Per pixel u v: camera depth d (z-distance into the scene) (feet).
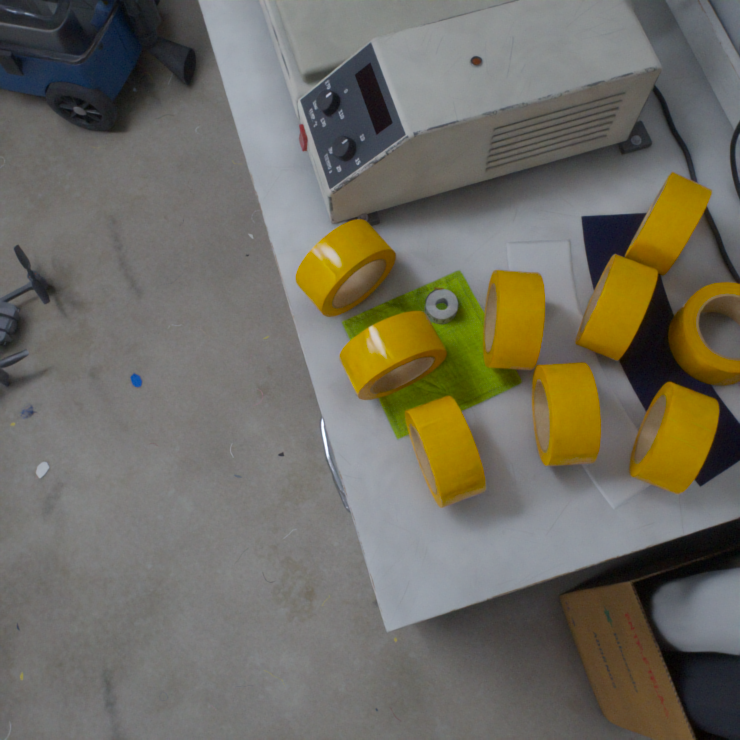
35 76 6.205
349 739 5.207
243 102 3.576
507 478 3.030
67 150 6.638
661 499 2.996
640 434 3.012
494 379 3.150
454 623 5.422
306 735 5.219
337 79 3.125
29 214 6.455
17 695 5.322
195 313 6.162
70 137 6.677
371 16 3.338
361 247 2.946
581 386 2.764
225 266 6.283
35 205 6.480
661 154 3.460
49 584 5.544
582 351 3.183
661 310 3.230
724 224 3.350
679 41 3.643
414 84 2.968
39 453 5.836
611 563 5.529
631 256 3.132
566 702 5.257
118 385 5.990
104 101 6.301
